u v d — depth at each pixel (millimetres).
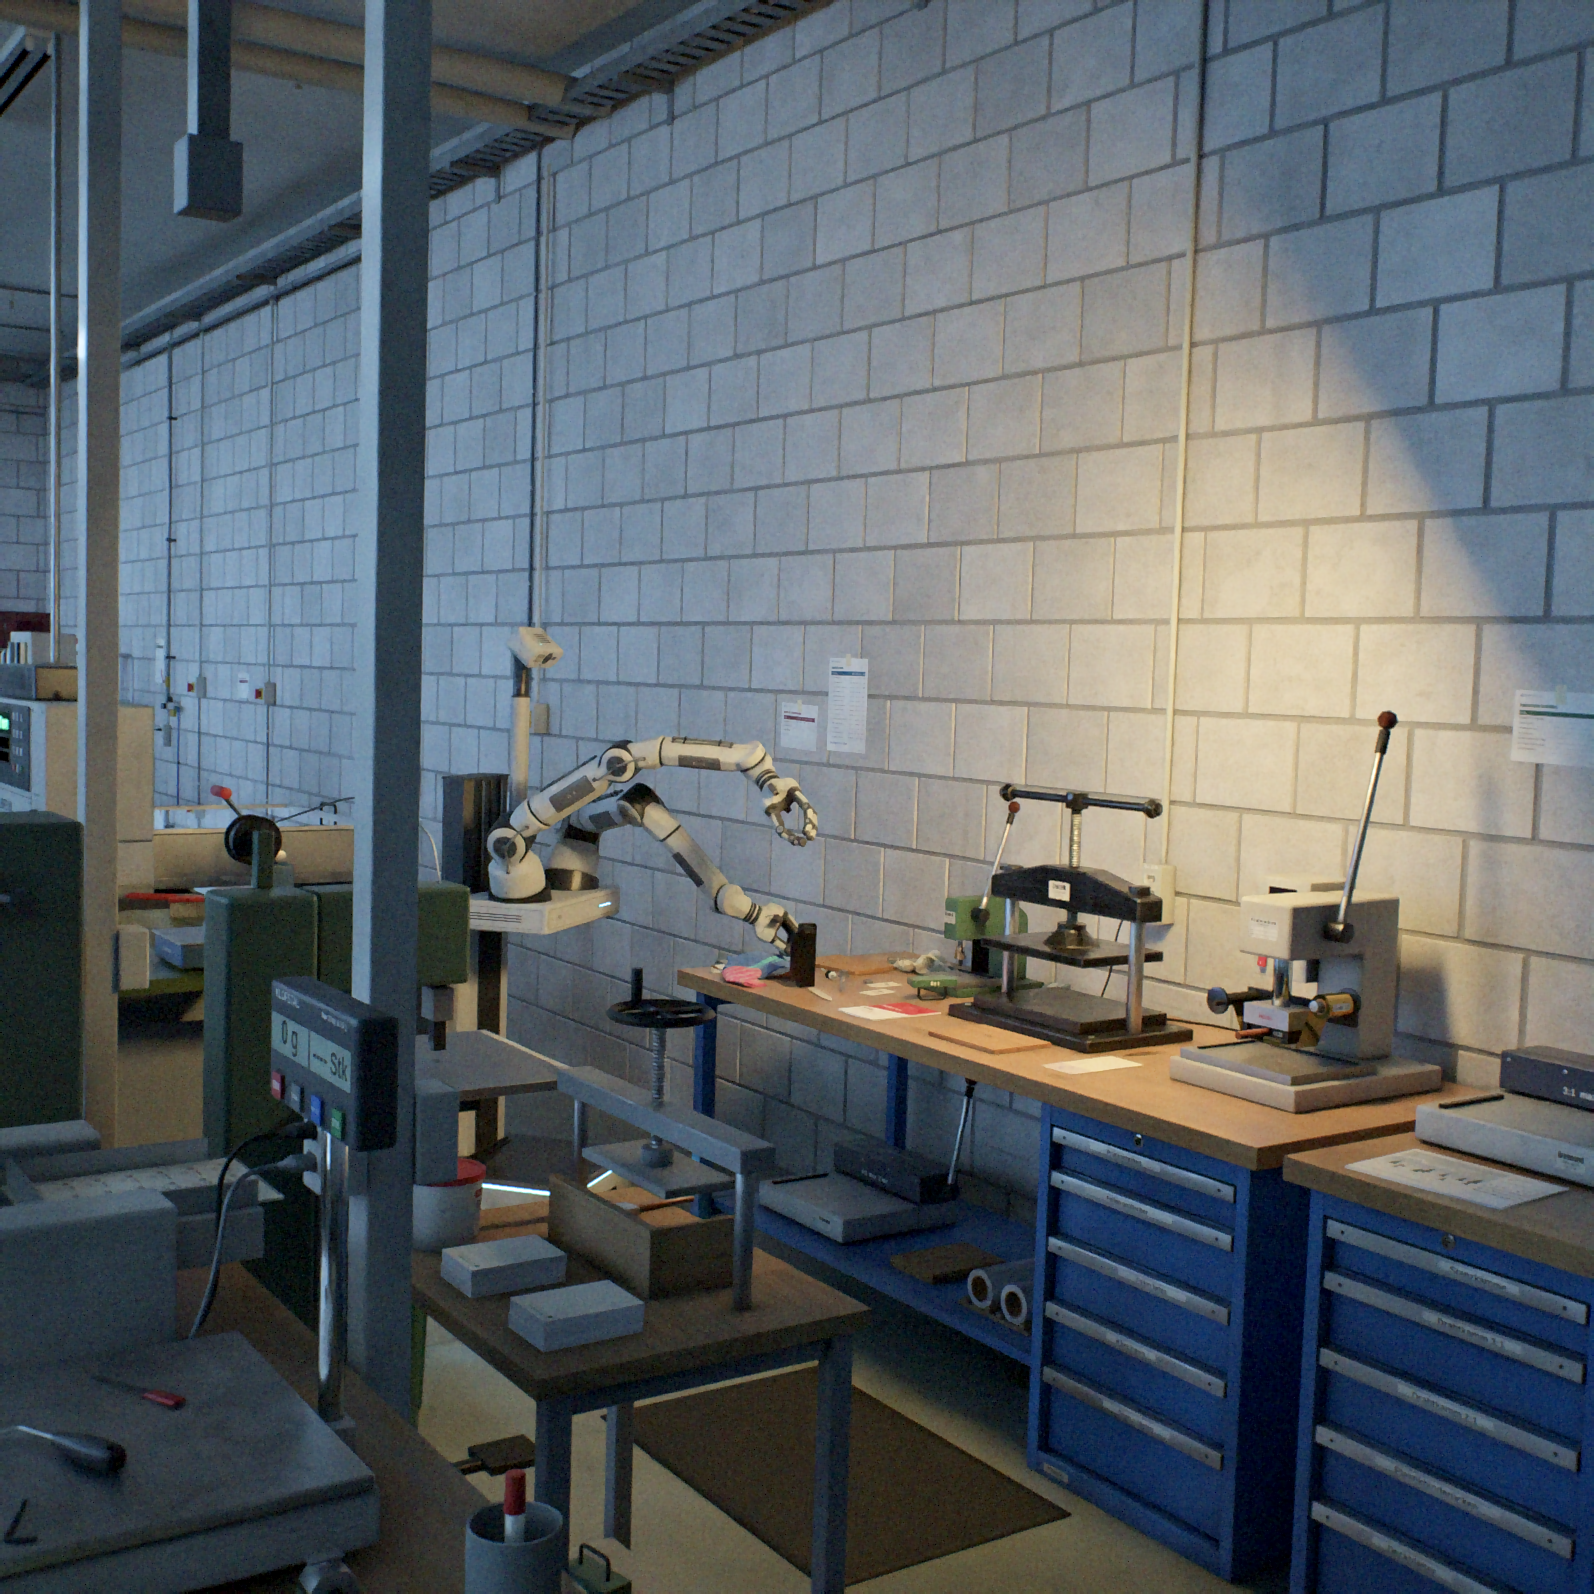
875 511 5646
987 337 5191
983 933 4840
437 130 8175
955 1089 5360
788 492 6047
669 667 6717
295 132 8276
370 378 2094
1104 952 4240
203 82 2570
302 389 10015
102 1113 3350
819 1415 2572
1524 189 3764
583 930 7319
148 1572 1583
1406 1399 3089
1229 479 4443
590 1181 5054
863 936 5730
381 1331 2166
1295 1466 3505
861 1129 5754
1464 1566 3032
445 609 8425
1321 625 4216
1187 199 4546
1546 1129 3226
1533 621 3769
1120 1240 3697
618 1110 2778
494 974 5277
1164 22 4602
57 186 6497
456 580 8316
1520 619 3794
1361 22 4099
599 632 7170
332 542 9662
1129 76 4708
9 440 15234
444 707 8451
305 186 9233
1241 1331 3393
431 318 8514
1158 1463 3616
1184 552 4570
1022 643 5084
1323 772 4217
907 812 5533
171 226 10202
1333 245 4173
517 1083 3204
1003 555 5147
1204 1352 3510
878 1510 3670
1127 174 4722
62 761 5918
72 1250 2051
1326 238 4189
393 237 2073
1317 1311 3244
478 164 7817
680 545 6638
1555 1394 2887
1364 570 4113
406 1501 1826
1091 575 4851
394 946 2138
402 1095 2158
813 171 5901
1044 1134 3840
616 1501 3091
